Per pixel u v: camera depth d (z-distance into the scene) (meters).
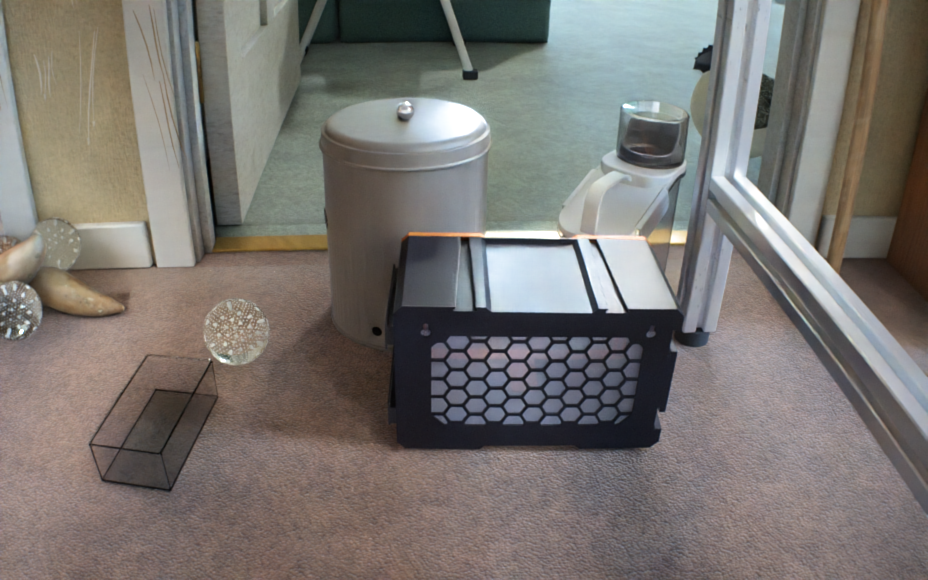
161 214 1.045
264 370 0.886
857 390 0.545
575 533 0.685
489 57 2.155
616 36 2.483
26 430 0.772
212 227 1.128
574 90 1.889
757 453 0.775
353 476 0.743
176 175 1.018
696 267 0.886
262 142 1.367
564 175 1.405
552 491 0.731
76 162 1.008
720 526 0.688
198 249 1.092
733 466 0.759
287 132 1.584
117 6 0.908
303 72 1.998
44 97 0.955
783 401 0.850
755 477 0.744
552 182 1.375
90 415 0.801
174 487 0.717
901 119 1.059
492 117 1.682
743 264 1.132
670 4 3.151
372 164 0.810
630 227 0.887
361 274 0.884
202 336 0.941
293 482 0.733
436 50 2.217
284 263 1.103
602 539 0.678
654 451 0.780
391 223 0.840
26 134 0.980
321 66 2.051
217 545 0.658
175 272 1.076
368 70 2.012
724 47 0.766
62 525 0.661
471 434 0.765
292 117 1.669
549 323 0.702
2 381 0.843
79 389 0.839
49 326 0.948
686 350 0.937
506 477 0.747
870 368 0.527
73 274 1.066
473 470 0.755
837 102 1.027
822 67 1.000
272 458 0.760
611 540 0.677
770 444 0.787
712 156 0.820
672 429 0.810
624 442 0.774
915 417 0.473
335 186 0.854
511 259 0.779
